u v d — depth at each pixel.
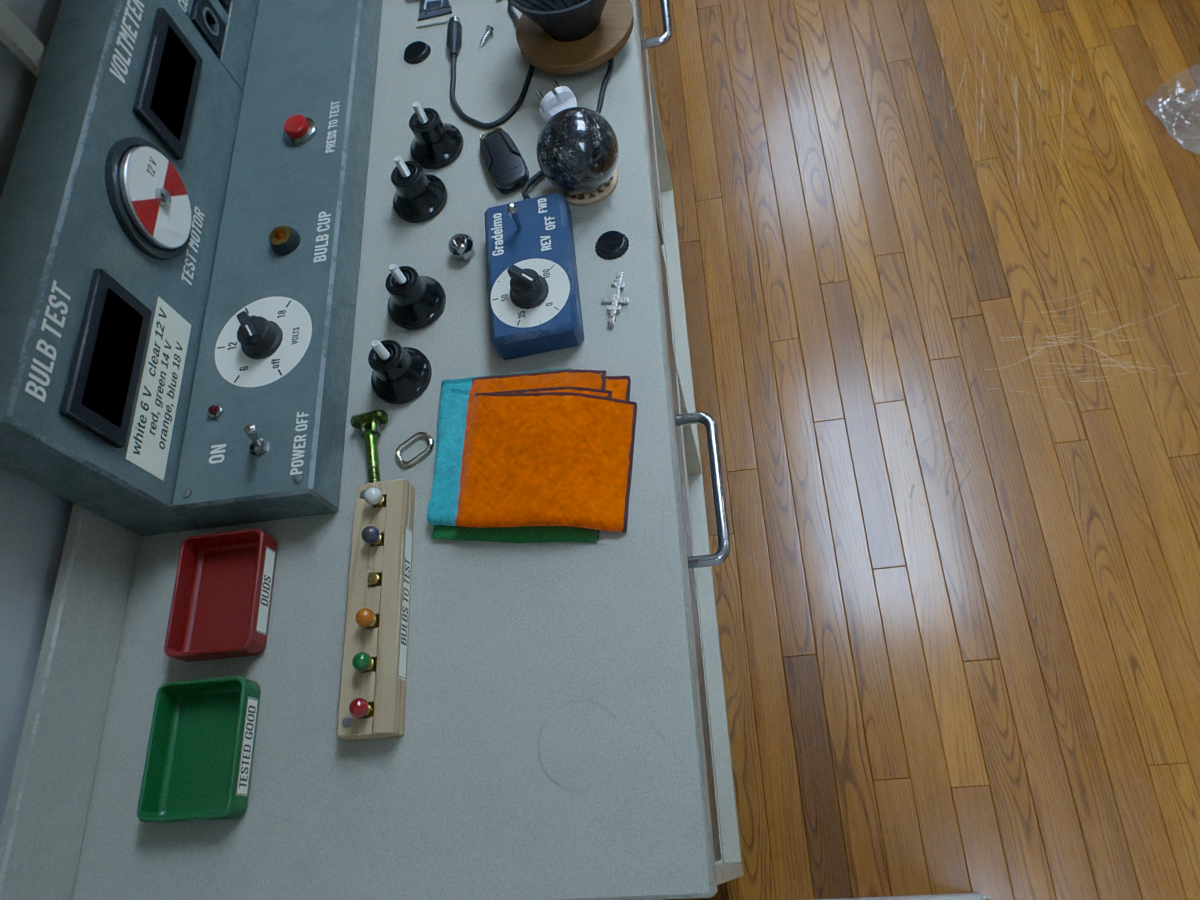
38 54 0.727
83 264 0.656
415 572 0.704
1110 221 1.706
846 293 1.759
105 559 0.727
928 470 1.578
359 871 0.618
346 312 0.802
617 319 0.763
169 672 0.712
